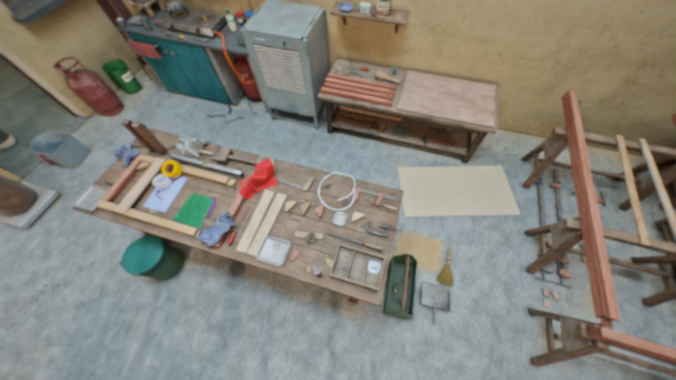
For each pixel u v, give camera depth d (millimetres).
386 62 2768
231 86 3130
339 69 2776
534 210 2556
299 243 1635
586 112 2614
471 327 2063
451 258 2332
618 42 2077
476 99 2501
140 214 1697
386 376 1912
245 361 1968
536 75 2452
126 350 2014
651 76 2208
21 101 3391
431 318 2096
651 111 2439
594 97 2473
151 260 2013
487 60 2462
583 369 1925
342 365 1948
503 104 2791
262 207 1746
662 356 1387
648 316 2093
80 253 2395
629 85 2309
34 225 2537
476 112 2416
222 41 2632
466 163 2836
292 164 1936
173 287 2237
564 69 2343
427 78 2661
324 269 1554
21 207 2467
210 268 2312
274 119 3198
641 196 2393
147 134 1815
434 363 1948
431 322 2082
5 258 2381
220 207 1766
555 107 2659
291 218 1720
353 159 2886
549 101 2624
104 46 3202
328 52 2777
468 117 2387
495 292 2189
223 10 2812
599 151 2895
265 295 2196
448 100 2499
